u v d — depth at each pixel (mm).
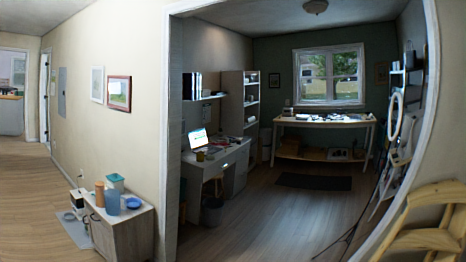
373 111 2222
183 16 1357
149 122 1358
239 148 2298
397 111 1773
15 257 667
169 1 1348
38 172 2535
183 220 1704
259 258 989
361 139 2283
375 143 2024
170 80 1273
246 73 3472
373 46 2383
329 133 2786
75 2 2225
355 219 830
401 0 1321
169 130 1226
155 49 1395
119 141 1598
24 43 3988
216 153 2111
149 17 1480
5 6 2212
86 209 1238
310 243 914
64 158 2621
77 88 2345
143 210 1155
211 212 1637
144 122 1395
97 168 1850
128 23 1670
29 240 1038
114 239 955
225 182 2254
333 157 2286
